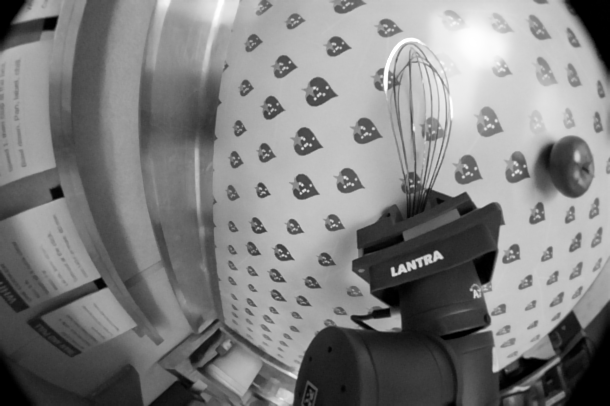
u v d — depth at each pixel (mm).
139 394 197
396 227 117
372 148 169
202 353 479
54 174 103
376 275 108
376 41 128
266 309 355
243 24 177
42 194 92
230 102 228
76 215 121
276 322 358
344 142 180
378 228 128
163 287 338
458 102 114
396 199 173
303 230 239
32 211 73
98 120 141
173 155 248
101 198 179
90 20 62
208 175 297
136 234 252
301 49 163
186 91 219
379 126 158
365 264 116
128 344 250
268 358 474
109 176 183
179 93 211
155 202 248
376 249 131
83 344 135
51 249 100
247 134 232
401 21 108
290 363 429
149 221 272
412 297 87
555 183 63
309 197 220
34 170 69
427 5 88
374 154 170
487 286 140
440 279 78
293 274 276
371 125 162
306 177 213
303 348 355
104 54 105
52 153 85
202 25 177
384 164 168
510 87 79
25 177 65
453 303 65
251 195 262
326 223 220
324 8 133
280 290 307
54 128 74
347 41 140
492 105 97
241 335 505
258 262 307
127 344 247
